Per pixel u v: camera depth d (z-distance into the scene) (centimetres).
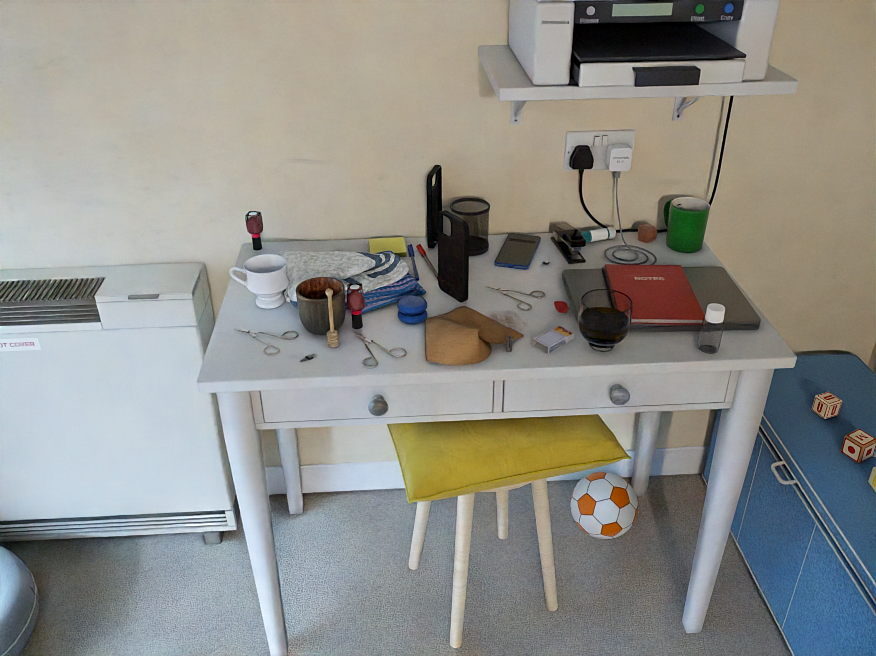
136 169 167.5
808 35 162.0
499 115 166.5
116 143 164.4
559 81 131.9
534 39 128.9
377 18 155.1
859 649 143.7
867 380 188.3
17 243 174.3
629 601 184.5
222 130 164.4
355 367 134.3
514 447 145.3
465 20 156.4
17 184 167.5
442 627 178.8
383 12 154.6
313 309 138.6
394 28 156.3
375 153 169.0
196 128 163.9
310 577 191.2
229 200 172.3
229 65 157.9
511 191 175.3
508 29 157.7
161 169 167.8
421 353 137.8
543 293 154.9
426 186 173.5
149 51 155.6
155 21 152.9
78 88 158.3
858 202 182.1
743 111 169.4
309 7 153.3
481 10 155.6
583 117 167.8
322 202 173.9
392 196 174.2
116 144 164.5
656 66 126.1
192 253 178.1
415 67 160.4
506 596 186.0
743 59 132.0
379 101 163.4
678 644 174.7
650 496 213.7
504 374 133.8
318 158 168.8
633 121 169.0
